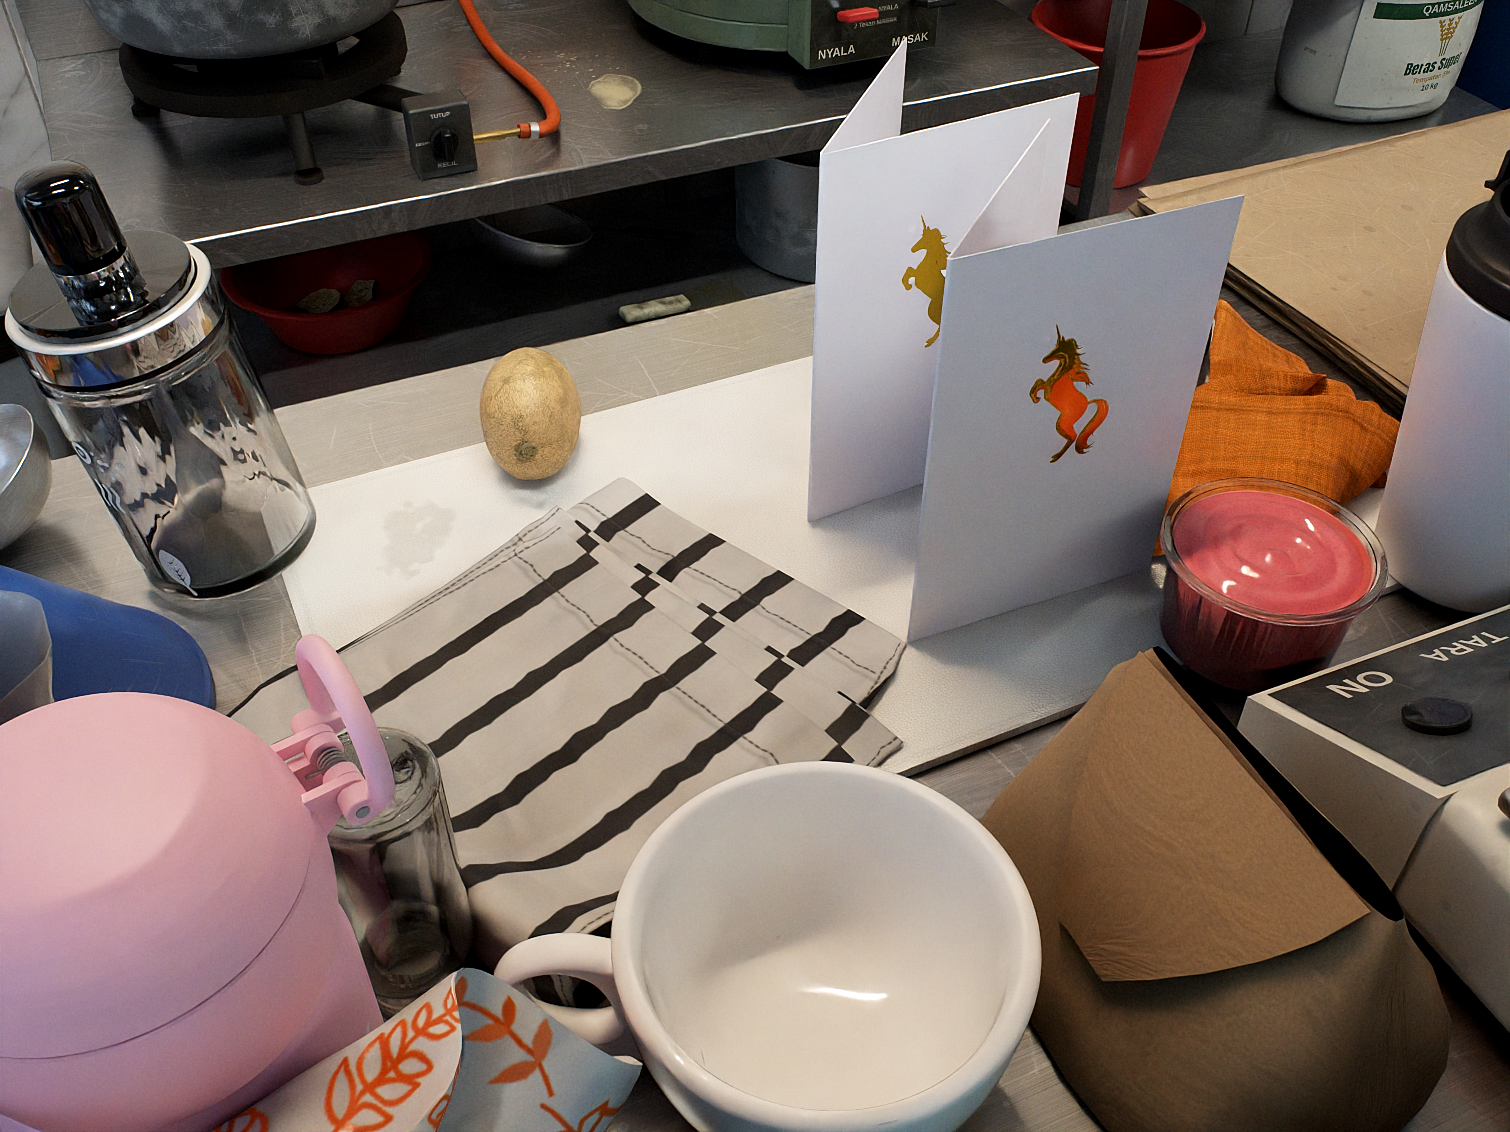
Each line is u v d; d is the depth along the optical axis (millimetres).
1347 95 2351
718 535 540
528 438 535
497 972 351
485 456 576
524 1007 263
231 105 1563
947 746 461
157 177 1627
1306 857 328
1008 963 343
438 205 1610
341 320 1875
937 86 1828
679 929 377
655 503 545
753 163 2019
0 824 213
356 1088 235
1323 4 2302
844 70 1864
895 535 540
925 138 459
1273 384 568
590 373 629
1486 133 786
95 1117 220
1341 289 661
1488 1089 378
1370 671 446
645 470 570
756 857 389
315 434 594
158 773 221
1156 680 369
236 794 225
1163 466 492
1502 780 379
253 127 1727
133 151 1677
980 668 488
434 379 625
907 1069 373
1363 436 542
